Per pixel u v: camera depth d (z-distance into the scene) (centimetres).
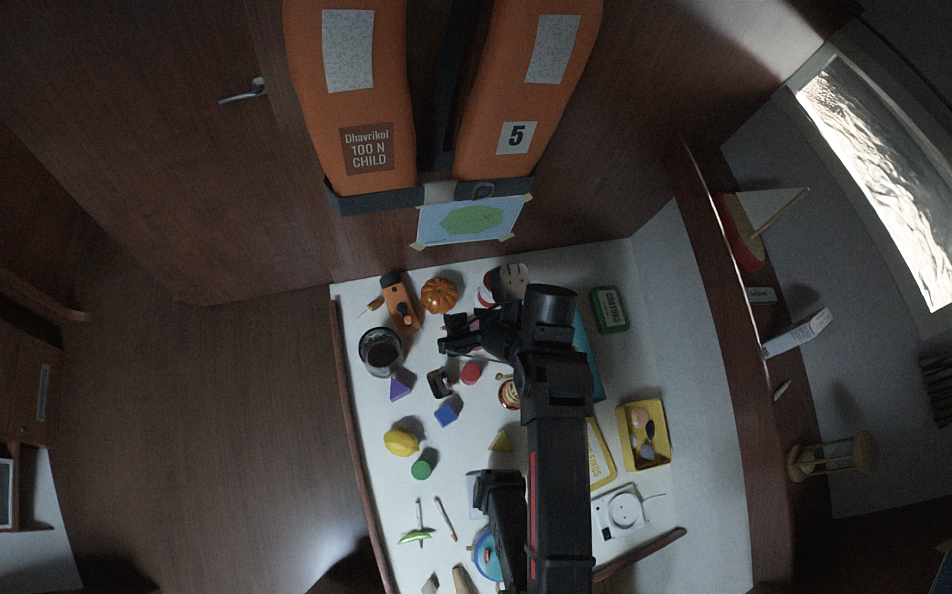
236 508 109.3
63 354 110.4
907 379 33.4
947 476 25.0
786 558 31.8
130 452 105.5
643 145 65.5
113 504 94.1
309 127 35.5
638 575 70.9
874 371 38.3
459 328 49.2
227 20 52.5
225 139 77.1
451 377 75.4
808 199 51.7
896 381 34.9
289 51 27.1
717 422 66.3
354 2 24.5
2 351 74.9
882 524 29.1
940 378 28.0
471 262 88.2
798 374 48.5
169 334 130.8
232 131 76.0
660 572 66.7
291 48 26.7
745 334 45.9
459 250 83.0
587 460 32.5
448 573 58.2
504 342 46.3
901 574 19.7
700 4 38.4
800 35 44.0
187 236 100.1
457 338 49.1
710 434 67.3
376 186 45.9
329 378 139.4
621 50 44.5
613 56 45.3
